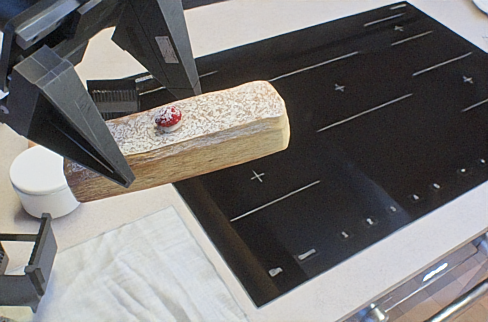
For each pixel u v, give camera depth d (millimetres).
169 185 745
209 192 742
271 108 344
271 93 354
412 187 787
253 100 348
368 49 1060
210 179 760
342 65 1009
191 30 1051
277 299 630
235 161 355
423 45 1092
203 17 1092
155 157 337
